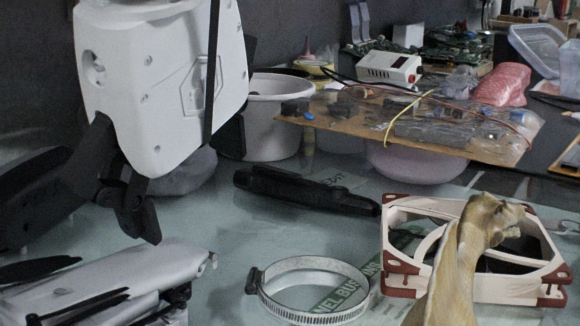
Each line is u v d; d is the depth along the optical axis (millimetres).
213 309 401
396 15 1368
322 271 459
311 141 791
